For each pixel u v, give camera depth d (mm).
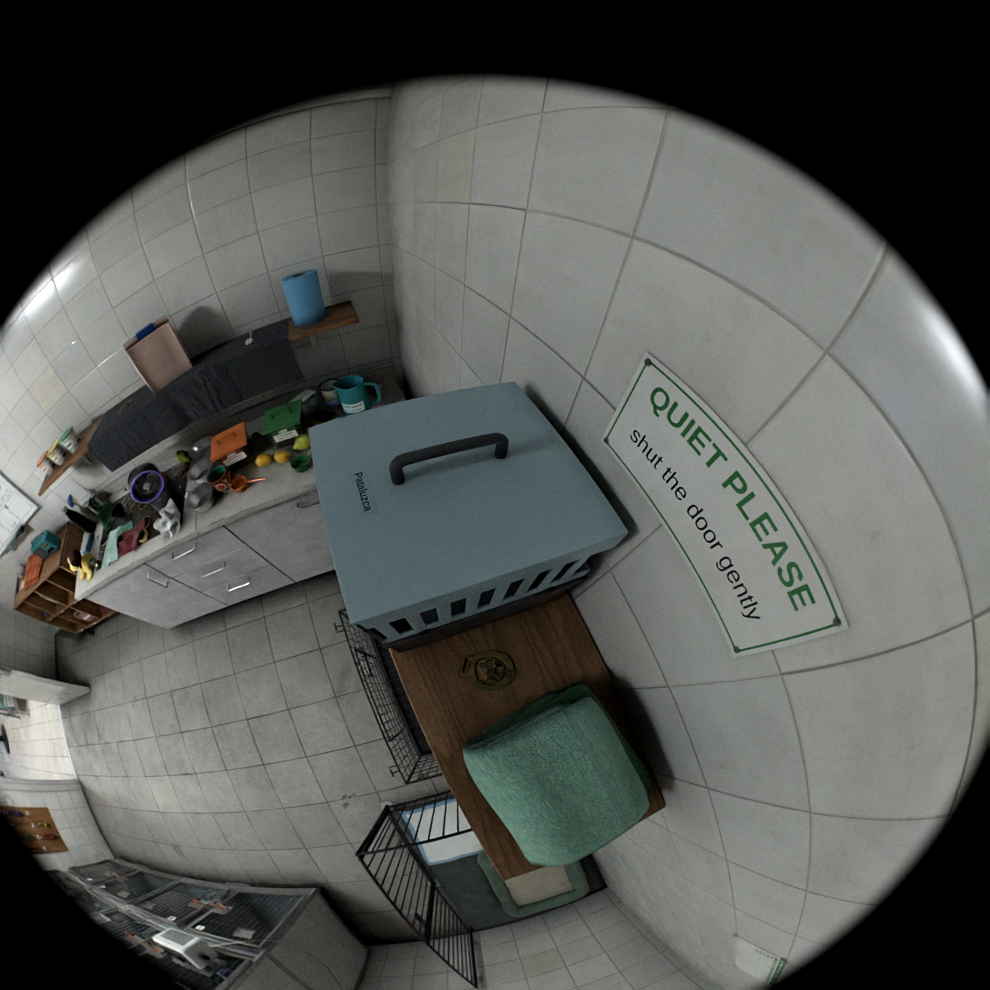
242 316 742
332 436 379
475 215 292
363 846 890
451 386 797
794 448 150
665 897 484
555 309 307
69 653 1379
